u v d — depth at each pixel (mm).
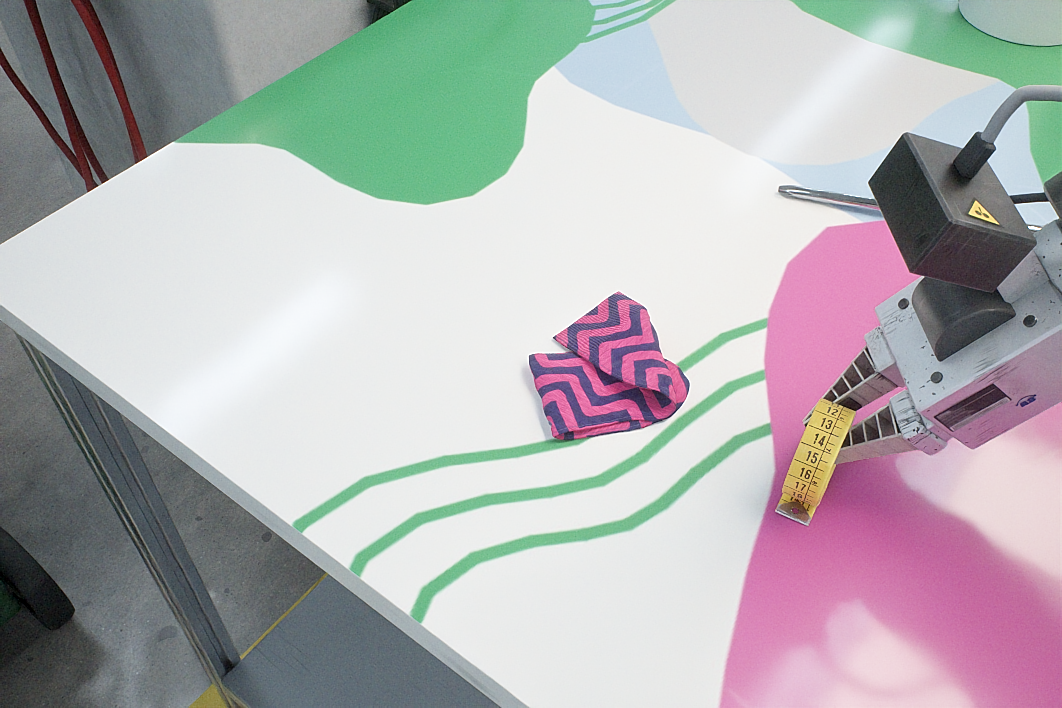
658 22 919
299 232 722
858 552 546
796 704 489
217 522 1572
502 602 525
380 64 871
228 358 640
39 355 737
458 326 660
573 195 751
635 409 607
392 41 896
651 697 491
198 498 1602
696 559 543
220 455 589
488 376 631
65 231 722
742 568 539
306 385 625
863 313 669
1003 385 486
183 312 668
